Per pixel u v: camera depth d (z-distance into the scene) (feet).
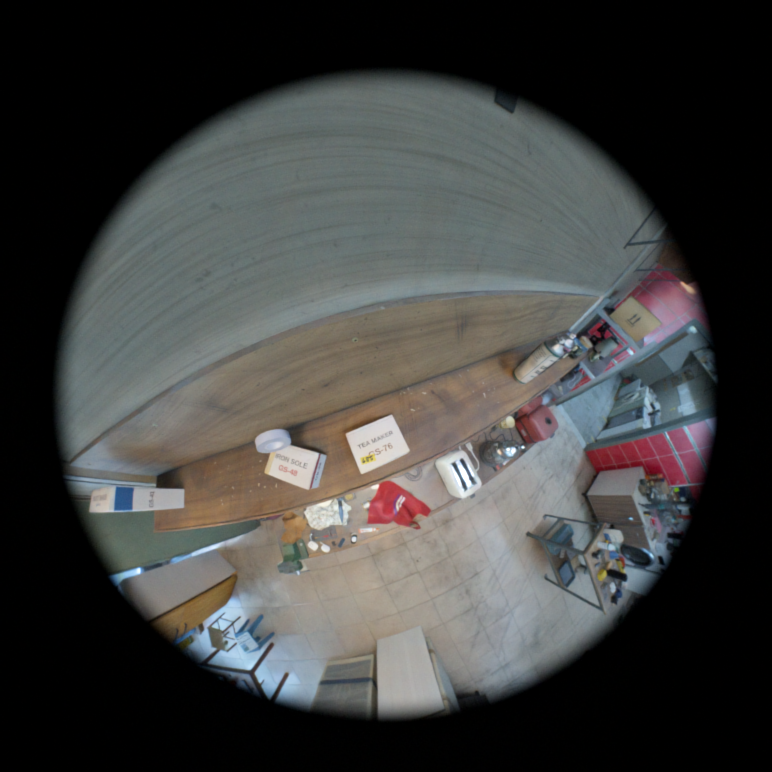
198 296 0.305
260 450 0.828
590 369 2.520
